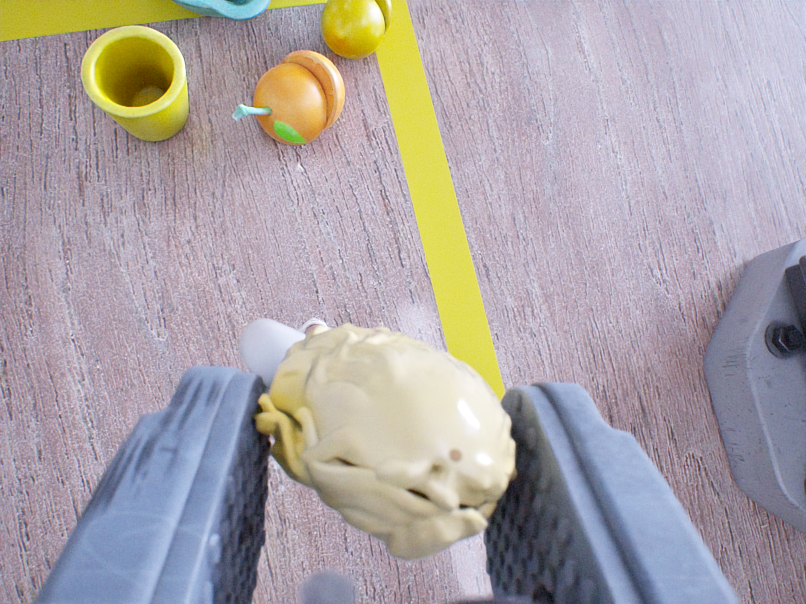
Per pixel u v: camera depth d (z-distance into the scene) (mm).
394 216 416
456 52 443
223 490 66
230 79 415
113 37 353
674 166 454
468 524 68
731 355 401
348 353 78
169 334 381
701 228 449
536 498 78
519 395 91
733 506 417
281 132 381
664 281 437
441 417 66
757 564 413
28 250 377
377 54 433
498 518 96
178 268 389
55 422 363
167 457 67
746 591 409
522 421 88
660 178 451
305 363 82
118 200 390
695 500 414
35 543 351
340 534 377
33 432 360
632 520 65
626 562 61
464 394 69
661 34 472
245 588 82
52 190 385
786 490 375
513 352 412
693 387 427
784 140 473
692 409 425
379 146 422
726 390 409
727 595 58
